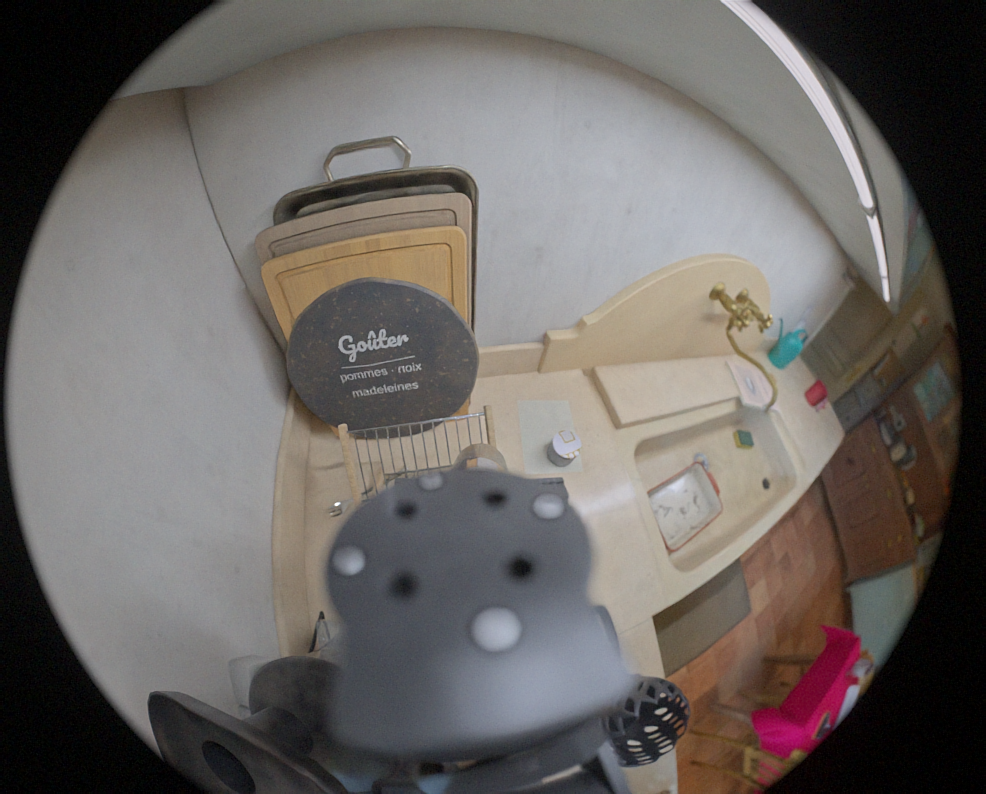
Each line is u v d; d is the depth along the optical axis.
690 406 0.655
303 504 0.464
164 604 0.104
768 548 1.144
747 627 0.856
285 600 0.303
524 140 0.276
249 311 0.369
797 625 0.720
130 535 0.097
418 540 0.055
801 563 1.010
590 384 0.716
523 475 0.076
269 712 0.082
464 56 0.163
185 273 0.201
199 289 0.234
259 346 0.406
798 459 0.602
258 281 0.351
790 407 0.712
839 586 0.738
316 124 0.196
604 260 0.471
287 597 0.311
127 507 0.103
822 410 0.730
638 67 0.153
